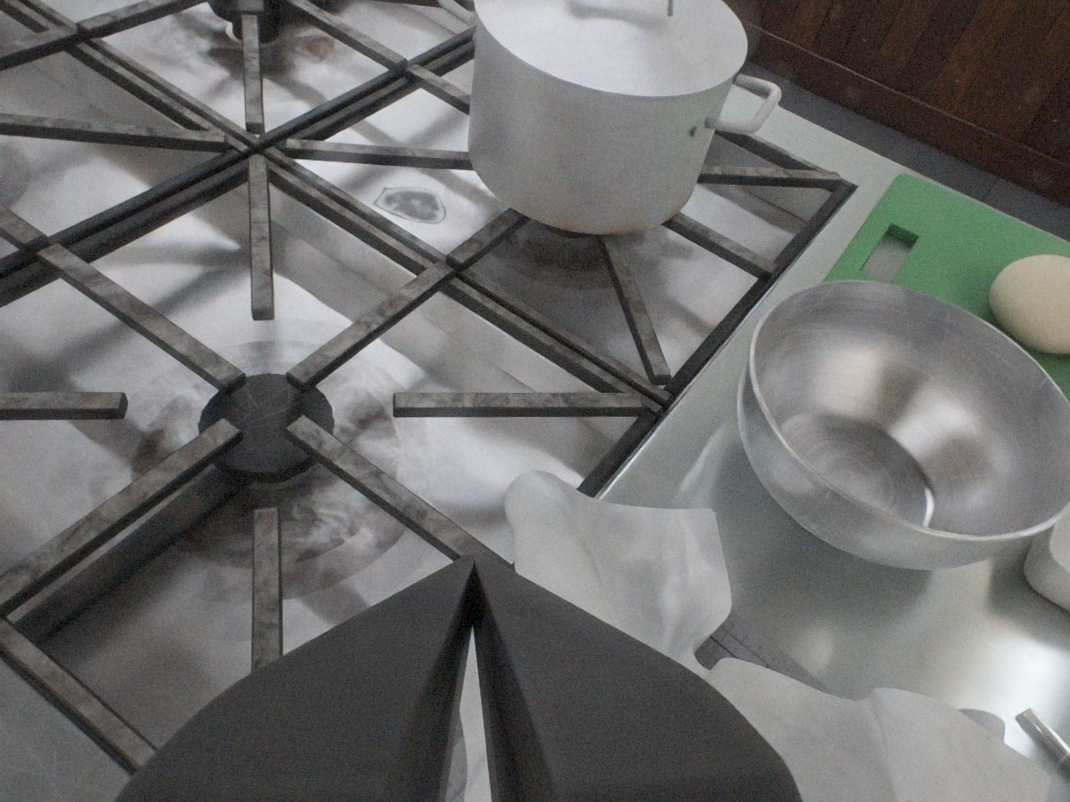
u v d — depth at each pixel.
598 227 0.747
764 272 0.766
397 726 0.078
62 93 0.868
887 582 0.590
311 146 0.774
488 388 0.715
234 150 0.768
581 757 0.072
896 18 2.579
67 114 0.849
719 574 0.553
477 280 0.711
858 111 2.780
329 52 0.995
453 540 0.544
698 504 0.606
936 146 2.708
